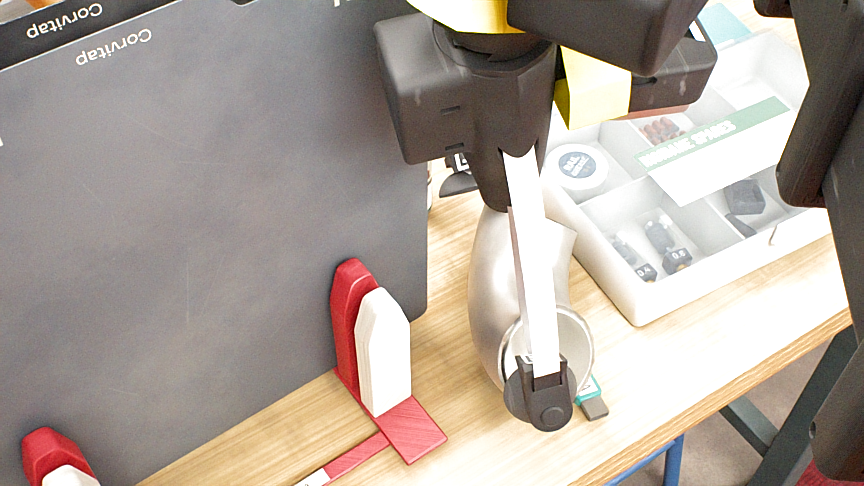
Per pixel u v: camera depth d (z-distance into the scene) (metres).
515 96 0.380
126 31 0.347
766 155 0.640
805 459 1.200
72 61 0.342
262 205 0.453
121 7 0.368
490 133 0.396
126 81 0.361
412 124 0.389
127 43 0.350
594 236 0.613
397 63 0.377
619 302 0.618
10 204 0.365
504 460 0.559
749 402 1.278
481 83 0.377
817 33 0.223
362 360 0.532
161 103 0.378
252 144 0.423
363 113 0.454
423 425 0.566
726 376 0.595
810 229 0.621
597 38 0.314
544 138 0.409
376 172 0.489
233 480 0.550
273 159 0.437
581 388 0.551
